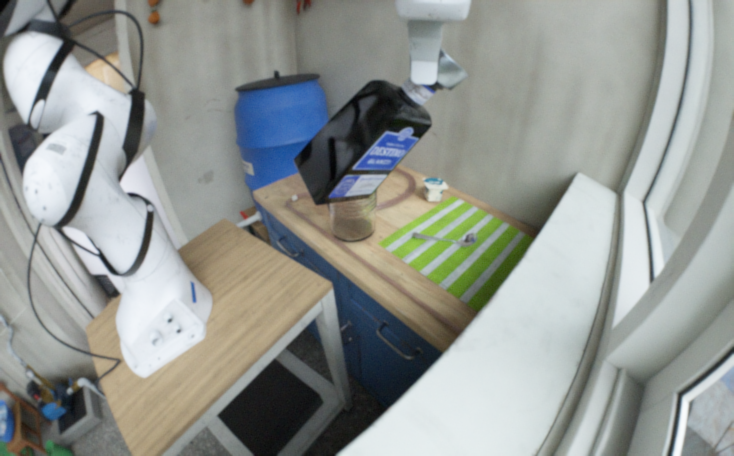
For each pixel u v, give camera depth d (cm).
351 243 63.3
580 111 44.8
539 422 16.2
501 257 60.6
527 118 55.8
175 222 119.8
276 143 85.7
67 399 63.0
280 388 84.4
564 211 38.0
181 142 89.2
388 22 65.2
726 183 5.7
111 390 29.8
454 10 8.7
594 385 15.9
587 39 33.3
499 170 69.6
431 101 73.1
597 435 12.8
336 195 26.2
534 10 37.3
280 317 44.5
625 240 29.7
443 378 19.5
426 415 17.4
